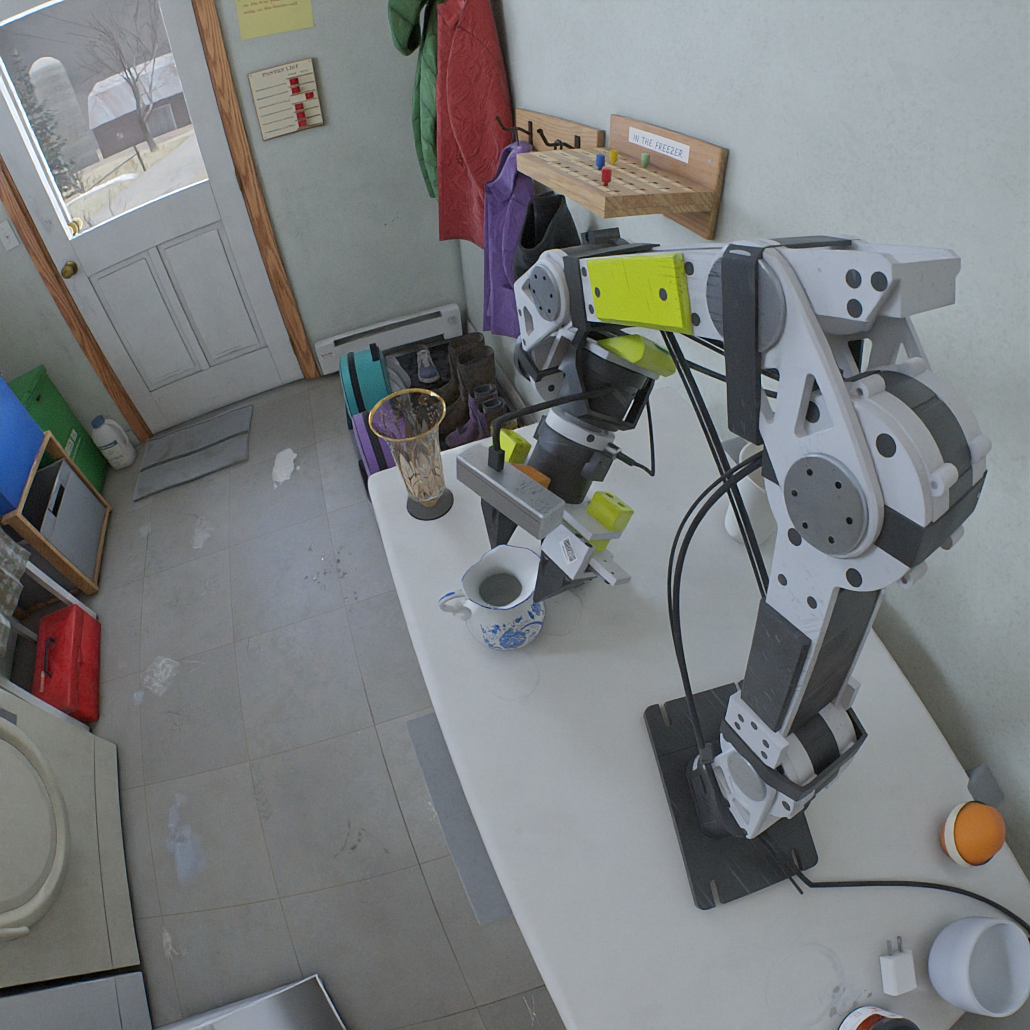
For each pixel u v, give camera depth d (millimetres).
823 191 451
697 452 686
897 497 143
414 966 854
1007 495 359
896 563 151
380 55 1321
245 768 1163
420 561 589
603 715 467
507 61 999
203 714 1257
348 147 1556
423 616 543
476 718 470
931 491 134
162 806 1063
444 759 456
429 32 1052
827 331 202
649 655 504
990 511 383
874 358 189
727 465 332
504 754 446
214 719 1249
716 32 454
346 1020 749
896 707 435
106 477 1925
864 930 295
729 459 677
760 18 386
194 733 1216
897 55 278
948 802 355
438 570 581
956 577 444
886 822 359
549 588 423
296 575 1571
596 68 718
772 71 420
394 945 887
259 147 1412
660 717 451
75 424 1726
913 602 518
